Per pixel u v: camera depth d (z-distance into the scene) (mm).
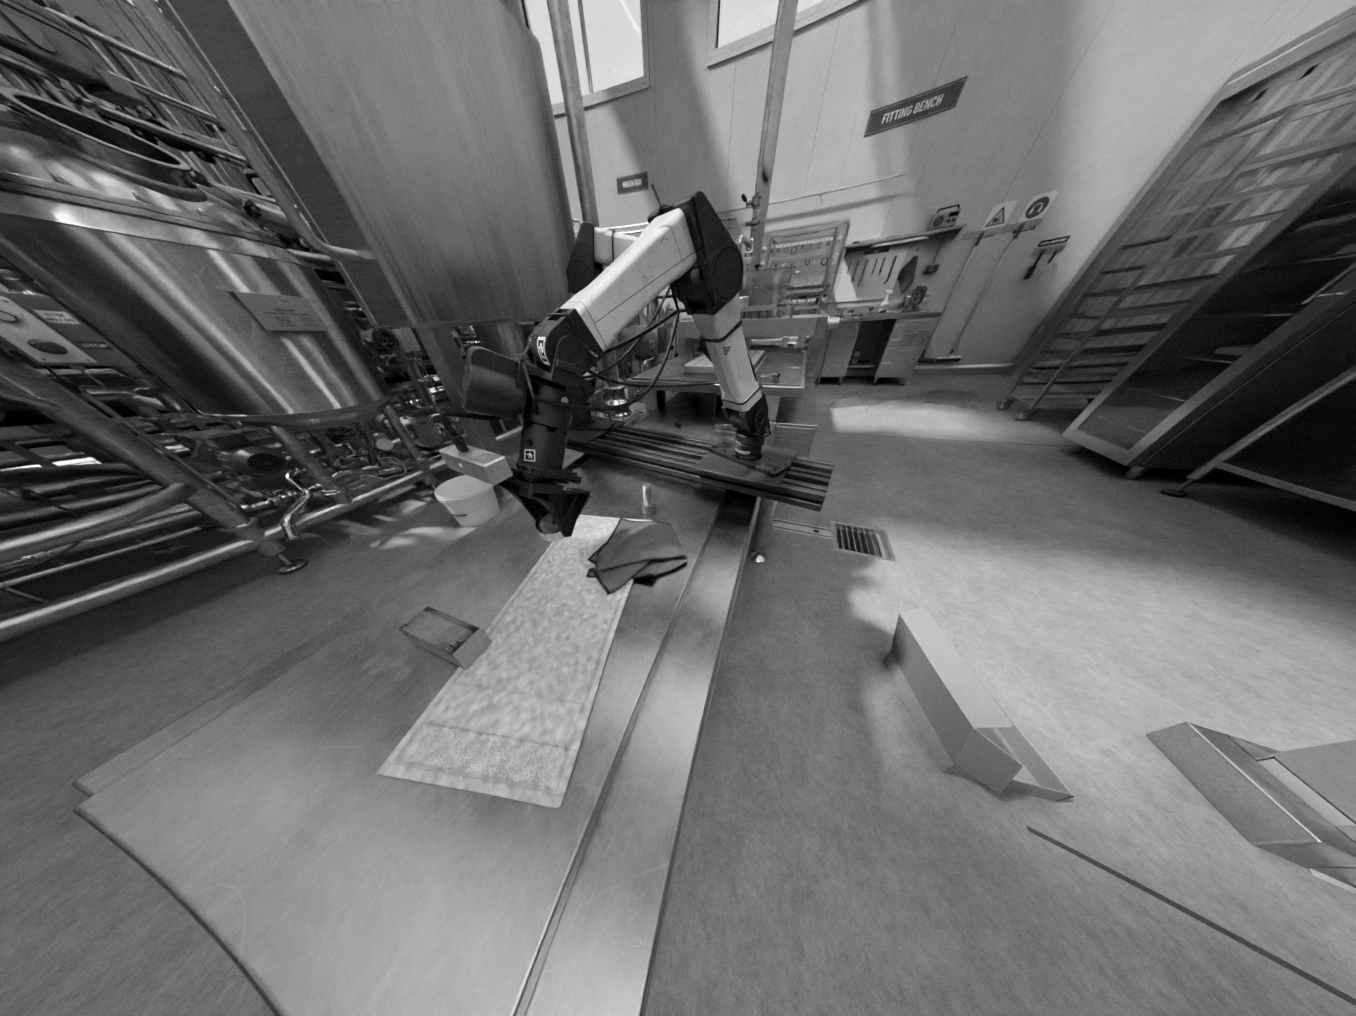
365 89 514
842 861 797
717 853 805
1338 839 823
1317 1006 742
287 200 488
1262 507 1906
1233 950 769
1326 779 843
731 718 1039
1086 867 820
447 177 612
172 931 822
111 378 4287
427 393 2306
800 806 869
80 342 1267
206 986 761
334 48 489
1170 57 3386
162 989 771
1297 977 760
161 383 1579
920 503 2049
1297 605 1411
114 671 1344
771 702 1076
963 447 2723
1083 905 780
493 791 270
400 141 550
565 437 402
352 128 503
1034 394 3791
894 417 3448
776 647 1242
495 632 397
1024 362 4432
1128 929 766
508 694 333
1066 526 1813
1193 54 3364
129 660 1376
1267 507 1905
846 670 1161
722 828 838
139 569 1818
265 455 1934
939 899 765
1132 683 1144
